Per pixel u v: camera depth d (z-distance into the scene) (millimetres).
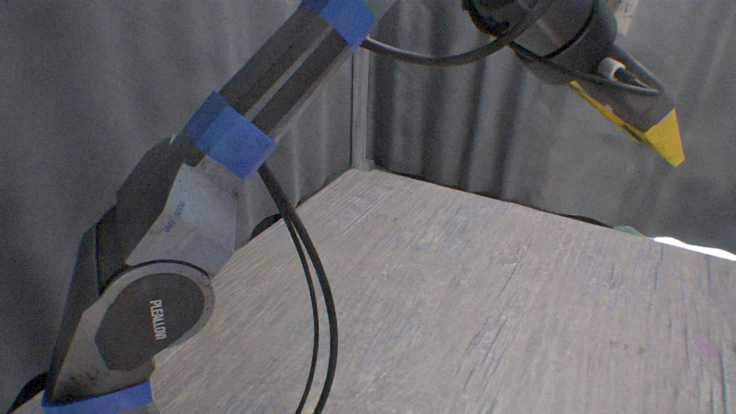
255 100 248
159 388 720
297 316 863
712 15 913
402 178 1360
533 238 1109
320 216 1166
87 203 723
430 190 1301
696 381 762
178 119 829
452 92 1205
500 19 303
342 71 1241
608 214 1161
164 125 810
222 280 945
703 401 729
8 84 586
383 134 1365
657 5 945
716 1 902
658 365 788
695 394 740
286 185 1147
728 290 964
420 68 1233
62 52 627
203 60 823
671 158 410
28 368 719
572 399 725
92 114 682
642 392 740
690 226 1085
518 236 1115
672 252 1076
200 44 808
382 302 902
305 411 693
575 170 1150
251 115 249
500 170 1244
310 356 783
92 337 249
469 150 1250
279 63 247
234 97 253
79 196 711
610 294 942
